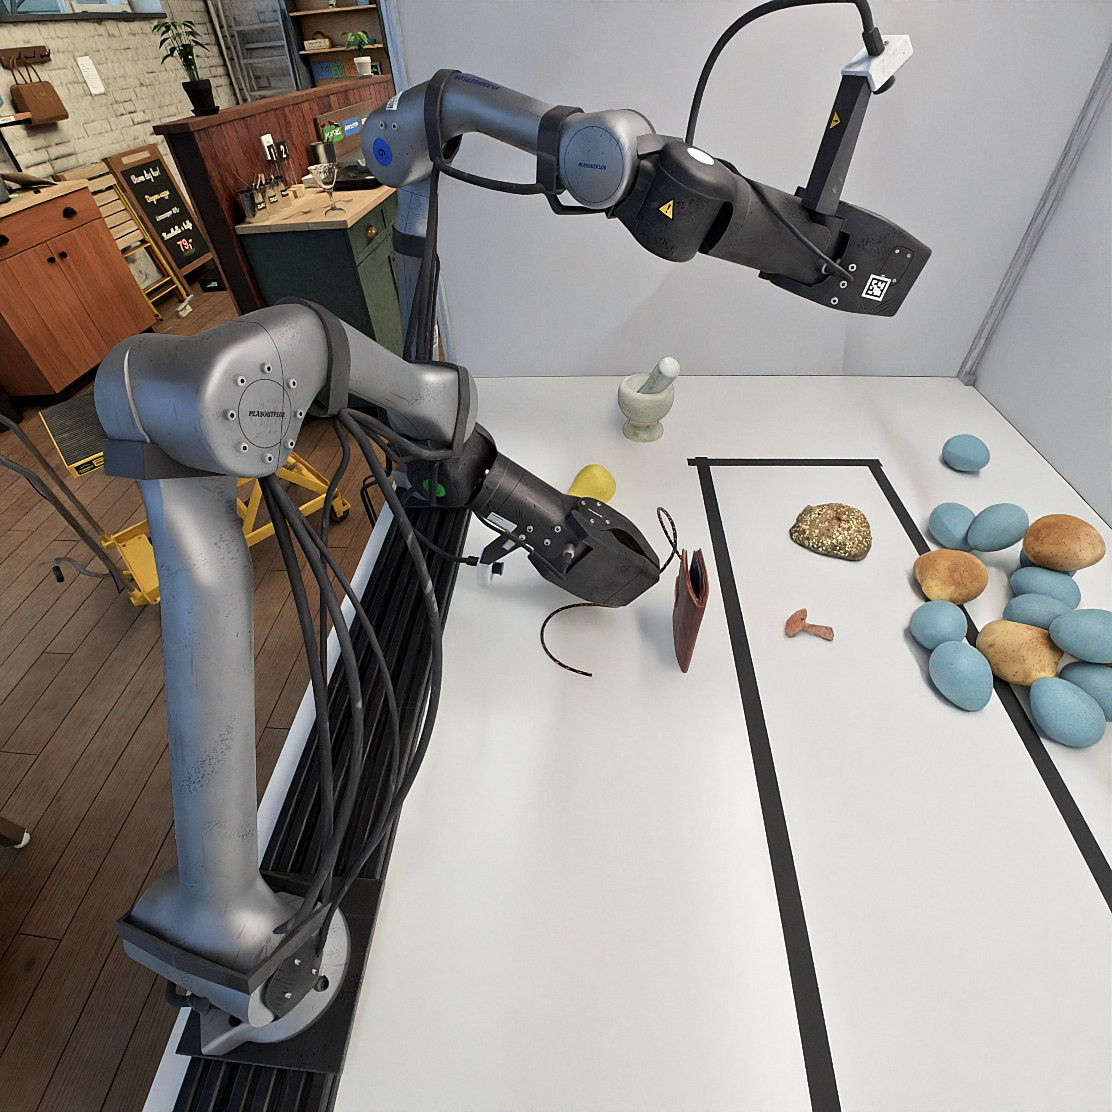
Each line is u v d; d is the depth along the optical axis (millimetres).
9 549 2118
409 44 792
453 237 990
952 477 887
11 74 2862
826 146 426
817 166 437
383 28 4343
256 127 2170
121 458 247
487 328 1112
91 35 3341
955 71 774
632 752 578
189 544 265
